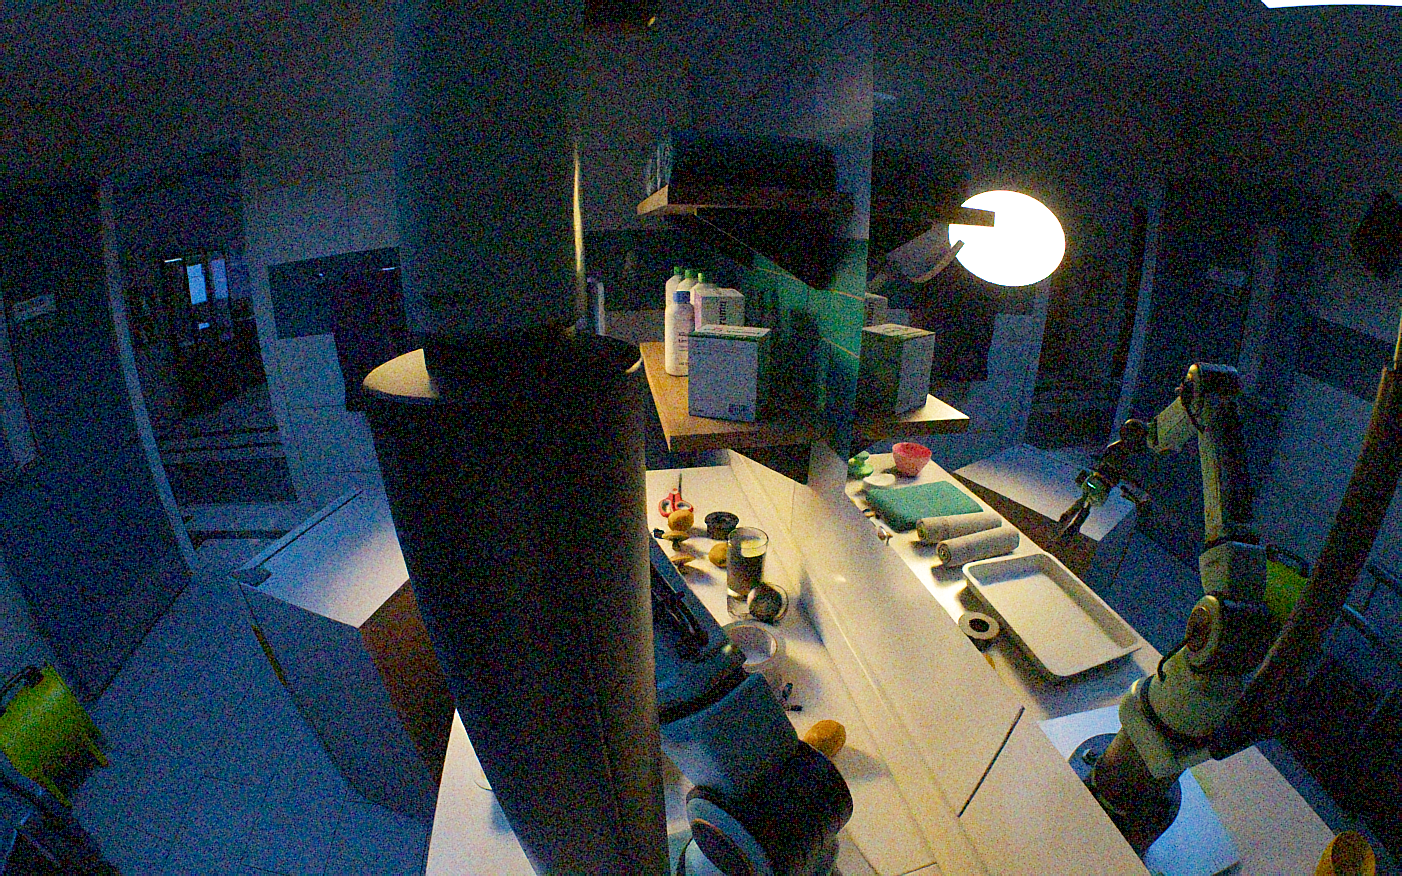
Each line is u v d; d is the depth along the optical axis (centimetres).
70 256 120.7
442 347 8.2
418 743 99.6
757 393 75.0
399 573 101.2
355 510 124.2
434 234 7.2
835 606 78.2
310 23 133.6
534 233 7.7
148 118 126.7
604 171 178.3
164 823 88.3
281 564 99.5
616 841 12.4
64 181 118.9
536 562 8.4
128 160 129.4
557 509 8.3
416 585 9.2
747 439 73.5
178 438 388.5
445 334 7.8
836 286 71.7
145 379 380.5
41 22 49.3
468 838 47.5
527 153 7.2
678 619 27.5
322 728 108.7
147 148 130.8
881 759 59.2
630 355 9.6
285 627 92.5
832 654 76.7
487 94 6.5
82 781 83.5
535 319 8.1
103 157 124.9
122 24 84.3
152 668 145.6
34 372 106.9
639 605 10.7
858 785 55.9
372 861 104.2
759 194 61.6
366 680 91.4
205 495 289.3
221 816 100.4
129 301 347.7
